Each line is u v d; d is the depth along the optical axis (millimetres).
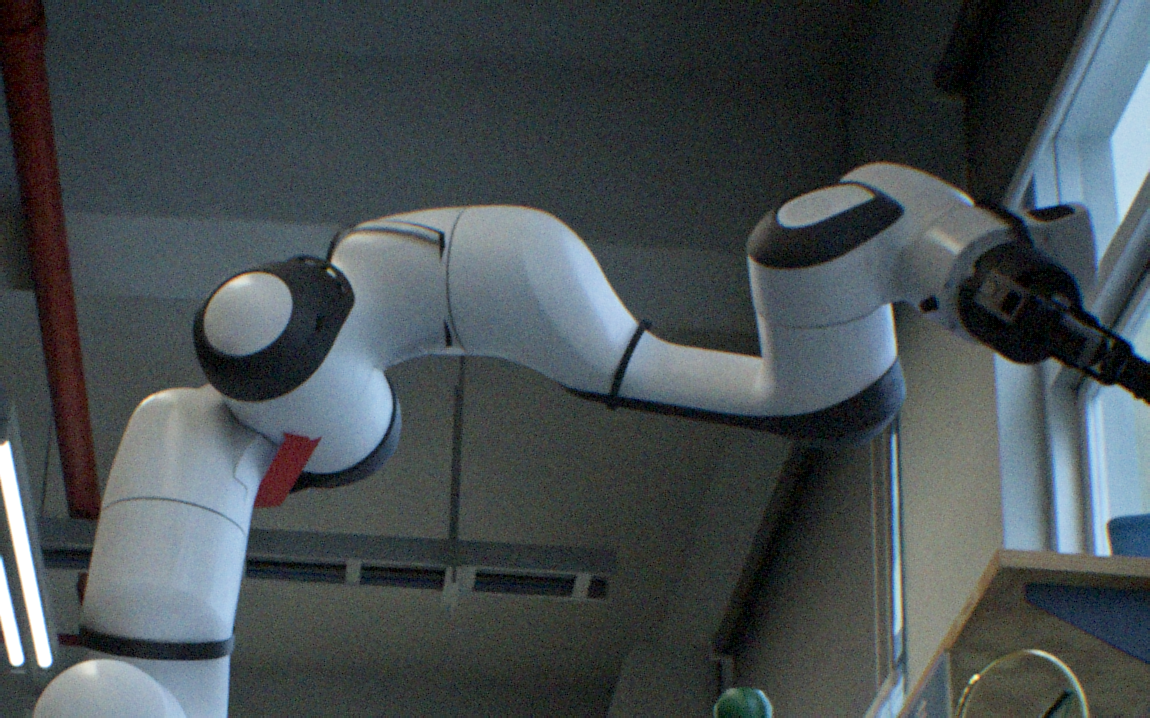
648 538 6952
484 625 7545
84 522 5876
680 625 7068
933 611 4063
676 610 7168
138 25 4929
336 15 4874
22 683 7895
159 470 1964
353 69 4981
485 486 6713
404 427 6433
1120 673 2496
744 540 6026
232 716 7882
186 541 1946
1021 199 3829
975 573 3801
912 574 4228
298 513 6914
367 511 6883
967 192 3946
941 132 4140
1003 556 2289
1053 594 2309
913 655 4190
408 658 7801
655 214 4892
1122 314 3462
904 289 1869
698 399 1952
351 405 1984
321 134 4928
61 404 5402
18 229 4910
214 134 4920
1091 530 3574
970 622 2403
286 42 4963
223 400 2014
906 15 4439
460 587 5987
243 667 7927
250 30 4931
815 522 5059
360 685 7929
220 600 1955
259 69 4975
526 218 1946
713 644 6030
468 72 4988
